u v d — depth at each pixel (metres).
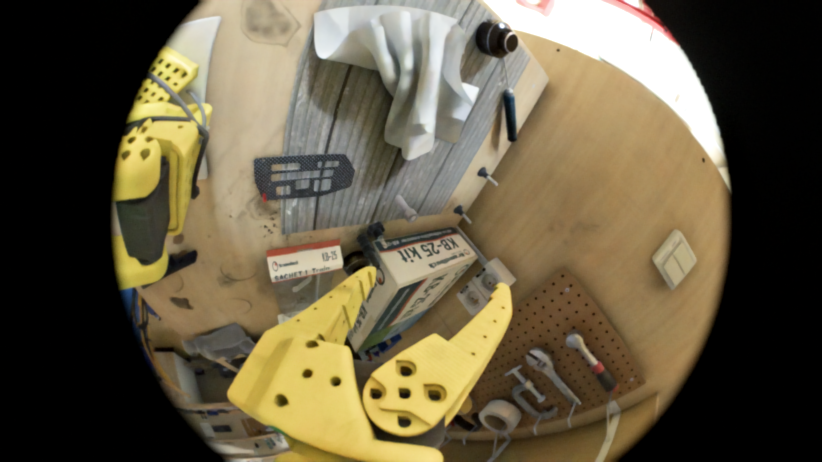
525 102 0.322
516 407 0.398
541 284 0.387
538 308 0.371
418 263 0.373
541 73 0.283
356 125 0.199
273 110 0.139
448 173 0.349
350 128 0.198
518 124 0.361
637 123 0.207
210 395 1.112
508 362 0.425
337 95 0.164
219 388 1.308
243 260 0.220
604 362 0.249
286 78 0.127
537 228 0.388
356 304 0.098
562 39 1.239
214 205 0.152
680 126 0.133
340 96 0.167
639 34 0.634
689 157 0.131
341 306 0.084
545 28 1.080
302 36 0.108
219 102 0.100
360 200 0.280
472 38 0.182
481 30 0.169
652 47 0.612
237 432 0.951
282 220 0.223
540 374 0.358
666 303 0.177
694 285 0.126
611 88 0.227
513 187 0.419
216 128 0.112
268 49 0.099
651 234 0.214
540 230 0.383
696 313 0.106
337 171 0.224
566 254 0.345
